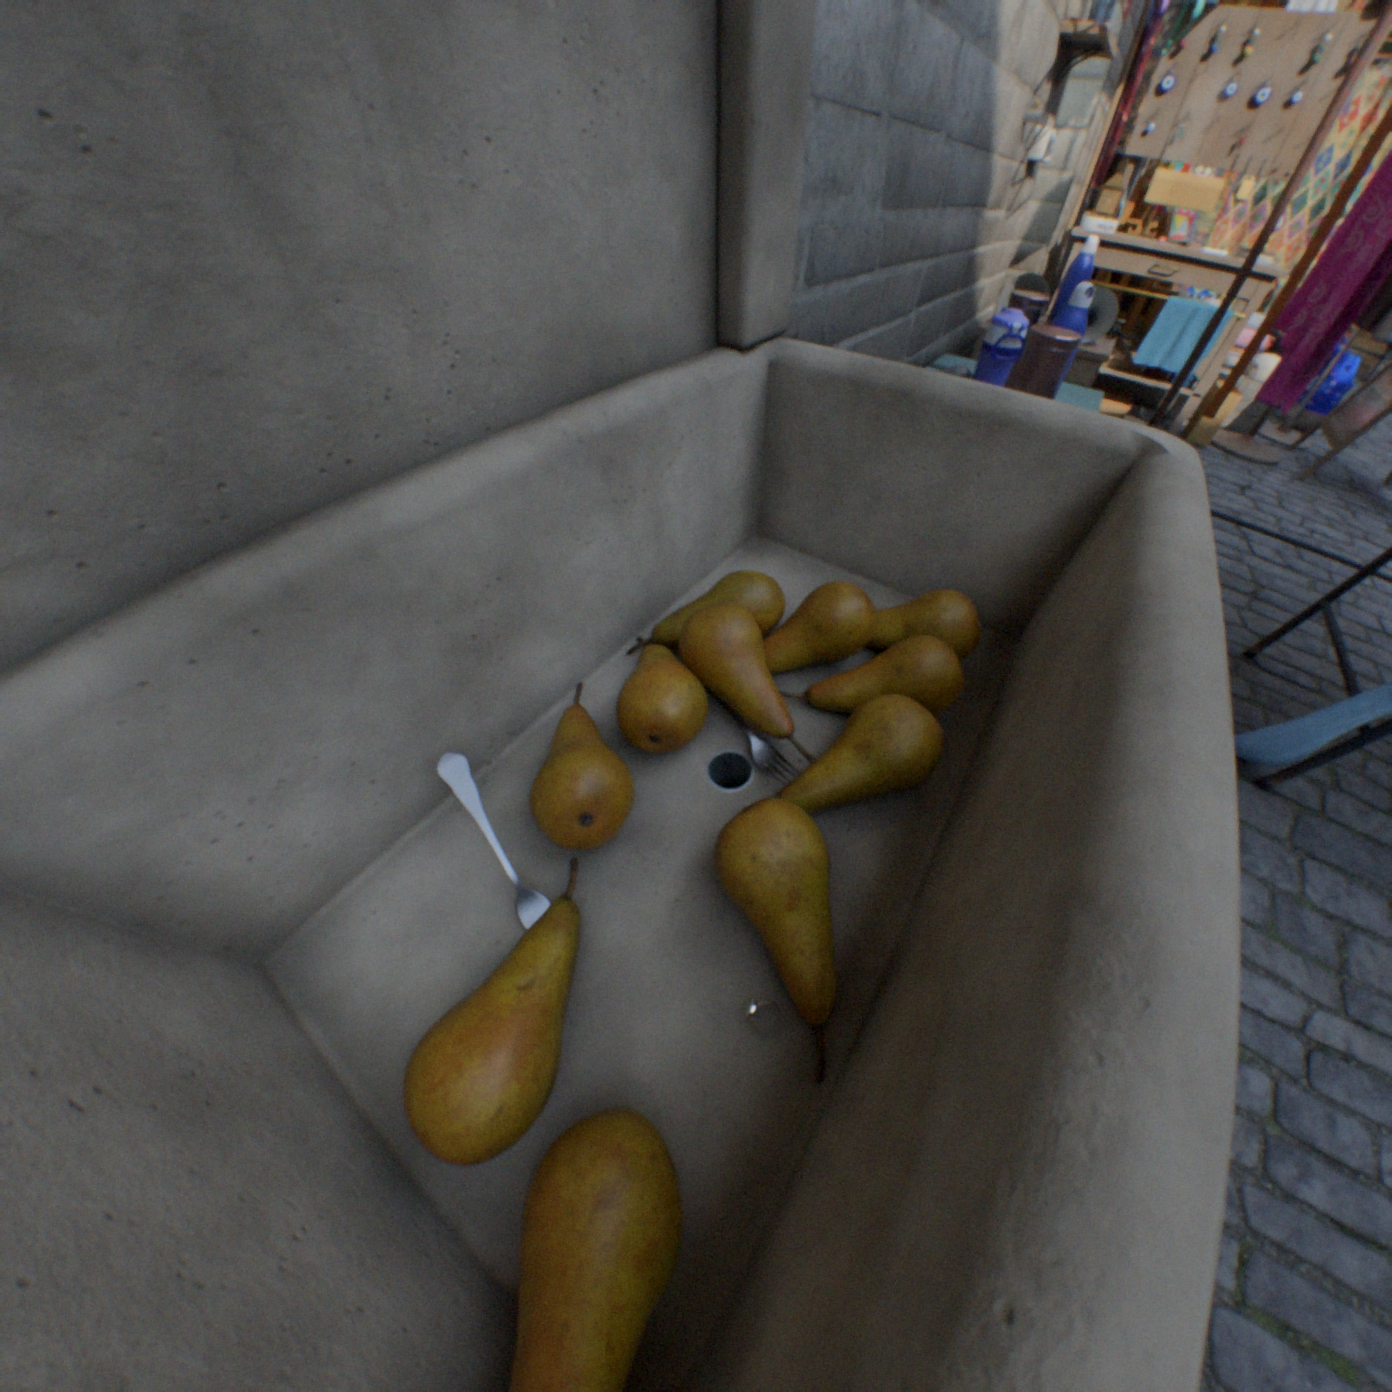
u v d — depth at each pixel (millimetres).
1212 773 142
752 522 585
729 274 383
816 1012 260
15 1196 89
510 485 286
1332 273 954
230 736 215
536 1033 227
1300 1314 436
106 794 180
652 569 454
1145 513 271
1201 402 2219
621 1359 135
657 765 389
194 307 165
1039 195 1918
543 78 221
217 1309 103
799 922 270
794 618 428
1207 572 216
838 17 426
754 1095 251
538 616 357
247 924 262
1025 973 132
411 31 172
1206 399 2161
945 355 1270
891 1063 192
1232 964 107
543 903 311
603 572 396
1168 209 2117
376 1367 120
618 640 461
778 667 436
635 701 346
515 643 350
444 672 308
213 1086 171
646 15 242
